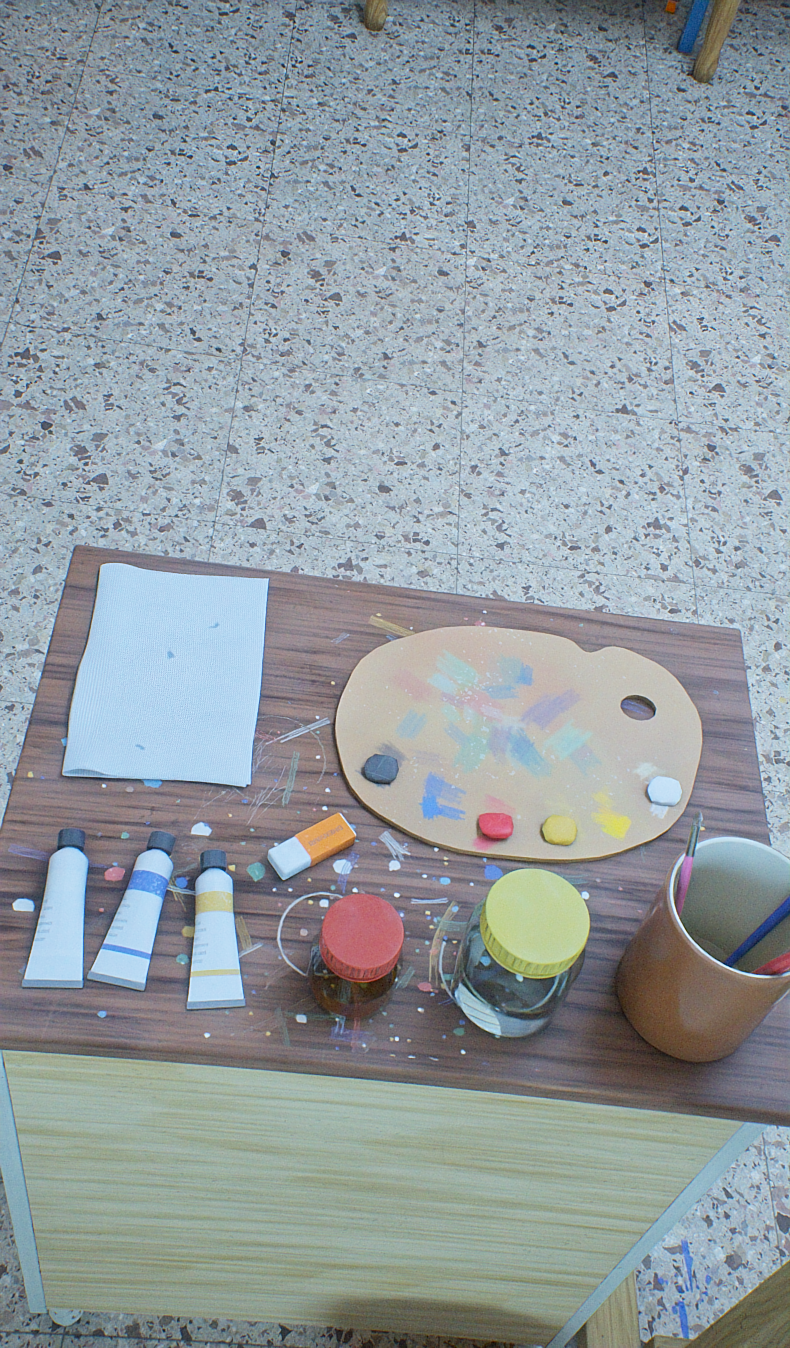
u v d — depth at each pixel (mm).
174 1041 893
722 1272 1661
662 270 2830
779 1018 966
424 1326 1429
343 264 2698
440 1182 1099
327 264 2691
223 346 2508
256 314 2574
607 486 2436
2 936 920
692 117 3172
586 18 3355
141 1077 956
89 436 2325
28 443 2295
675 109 3182
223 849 981
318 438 2404
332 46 3133
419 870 993
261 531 2255
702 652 1157
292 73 3049
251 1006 914
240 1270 1304
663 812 1048
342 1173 1093
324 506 2310
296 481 2335
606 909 997
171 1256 1276
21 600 2100
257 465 2344
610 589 2290
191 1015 905
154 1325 1541
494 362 2592
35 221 2631
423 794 1027
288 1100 980
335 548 2257
